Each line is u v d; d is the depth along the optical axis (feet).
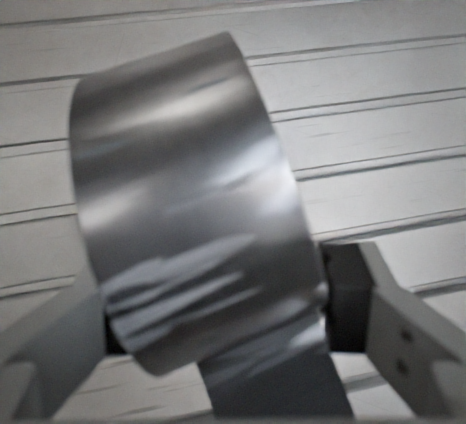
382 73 1.200
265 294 0.229
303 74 1.173
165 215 0.214
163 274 0.212
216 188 0.219
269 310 0.237
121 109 0.245
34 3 1.143
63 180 1.032
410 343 0.238
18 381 0.191
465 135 1.178
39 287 1.000
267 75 1.161
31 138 1.050
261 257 0.221
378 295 0.258
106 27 1.147
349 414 0.341
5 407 0.180
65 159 1.046
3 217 1.031
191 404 0.939
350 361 0.996
